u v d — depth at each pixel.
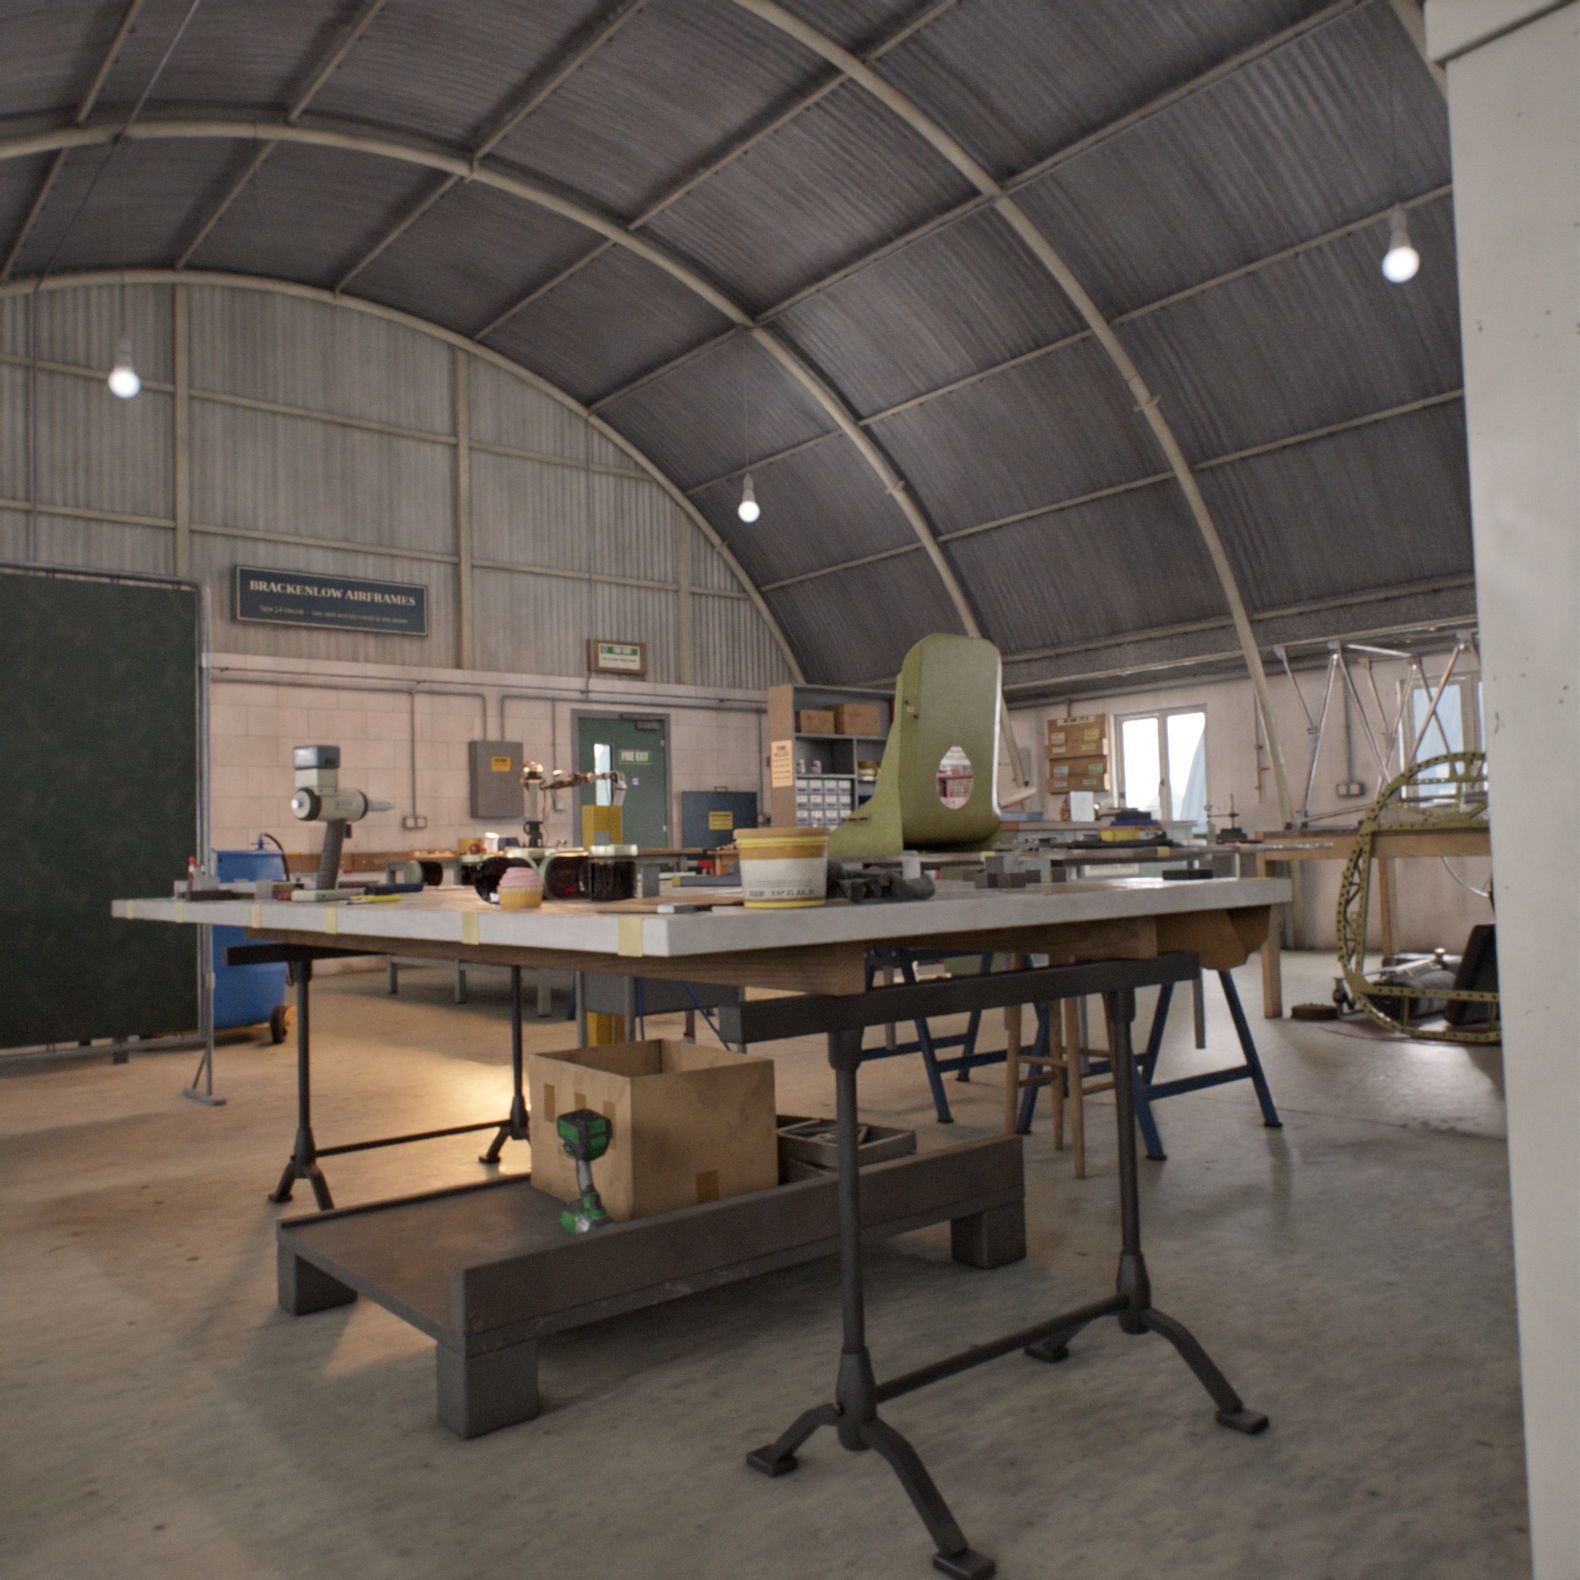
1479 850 5.339
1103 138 7.562
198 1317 2.430
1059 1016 3.531
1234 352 8.412
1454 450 7.992
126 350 7.109
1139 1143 3.606
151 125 7.248
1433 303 7.525
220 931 6.209
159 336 9.663
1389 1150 3.439
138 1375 2.158
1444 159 6.903
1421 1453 1.750
